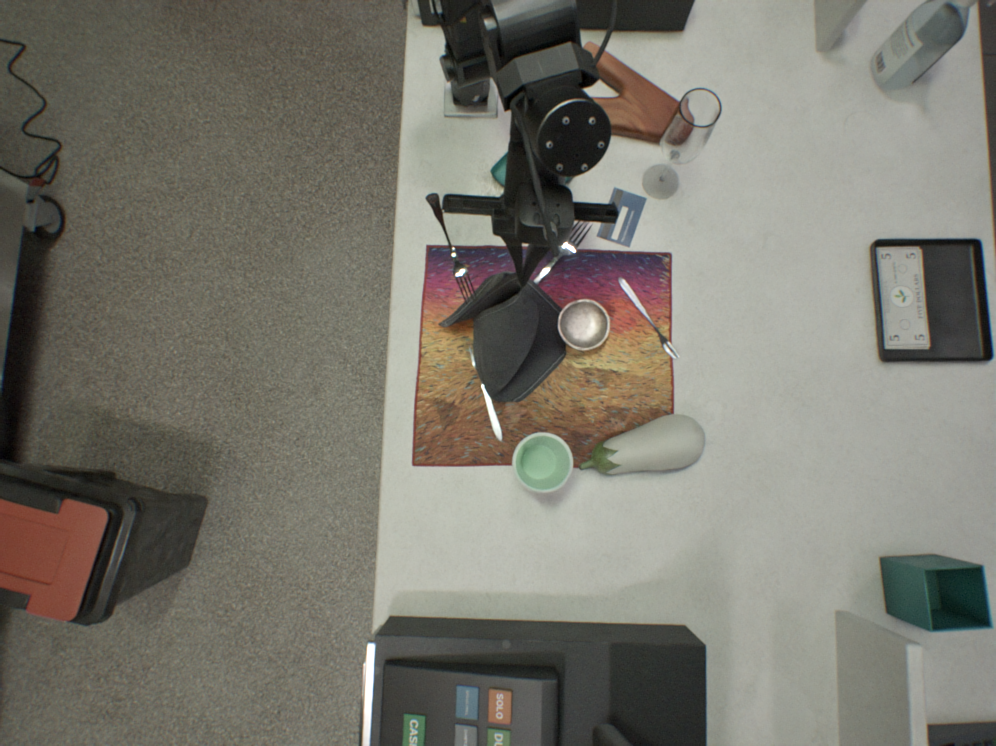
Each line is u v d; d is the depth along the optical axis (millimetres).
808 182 996
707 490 934
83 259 1875
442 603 913
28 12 1981
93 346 1841
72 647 1730
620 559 921
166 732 1701
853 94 1016
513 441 942
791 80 1019
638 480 936
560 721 793
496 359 861
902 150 1003
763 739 888
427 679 776
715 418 948
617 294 971
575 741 790
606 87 1017
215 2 1985
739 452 941
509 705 749
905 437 943
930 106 1013
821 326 966
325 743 1697
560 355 951
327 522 1774
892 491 933
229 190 1903
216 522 1774
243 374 1830
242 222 1890
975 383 954
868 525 927
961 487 934
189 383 1826
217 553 1763
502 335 807
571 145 503
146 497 1485
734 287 974
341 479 1790
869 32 1030
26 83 1941
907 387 953
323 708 1709
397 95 1943
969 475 936
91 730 1702
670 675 800
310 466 1795
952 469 937
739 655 903
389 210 1894
